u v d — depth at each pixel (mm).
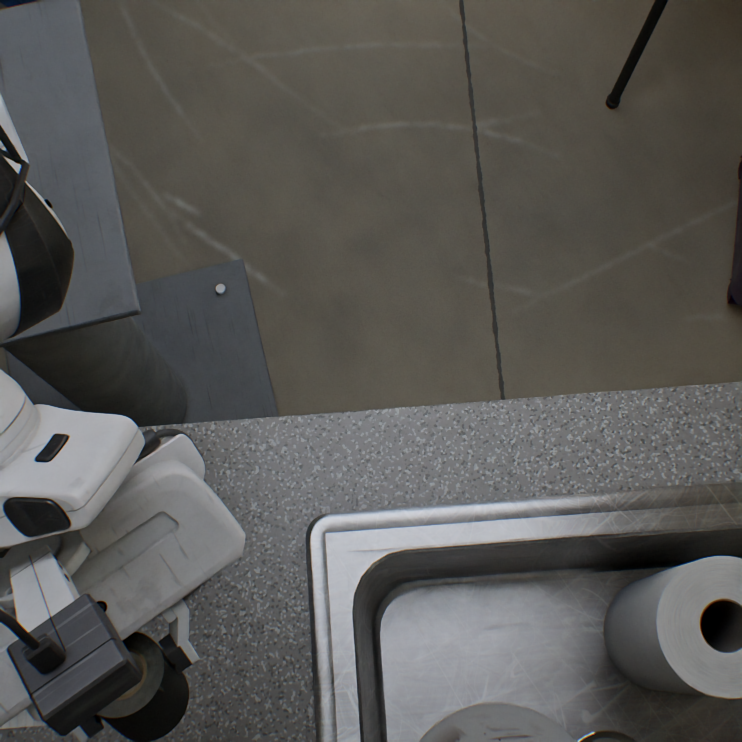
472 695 1087
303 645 938
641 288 1968
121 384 1551
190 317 1958
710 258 1980
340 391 1931
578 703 1083
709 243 1987
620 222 2001
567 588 1112
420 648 1100
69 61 1062
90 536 582
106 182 1029
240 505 969
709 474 968
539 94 2070
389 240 2001
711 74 2073
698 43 2090
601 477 969
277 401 1929
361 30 2112
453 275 1982
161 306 1965
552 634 1101
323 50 2103
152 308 1964
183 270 1995
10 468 528
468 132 2053
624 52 2089
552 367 1934
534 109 2062
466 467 974
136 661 647
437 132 2054
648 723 1077
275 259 1996
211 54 2106
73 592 516
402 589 1114
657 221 2000
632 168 2028
